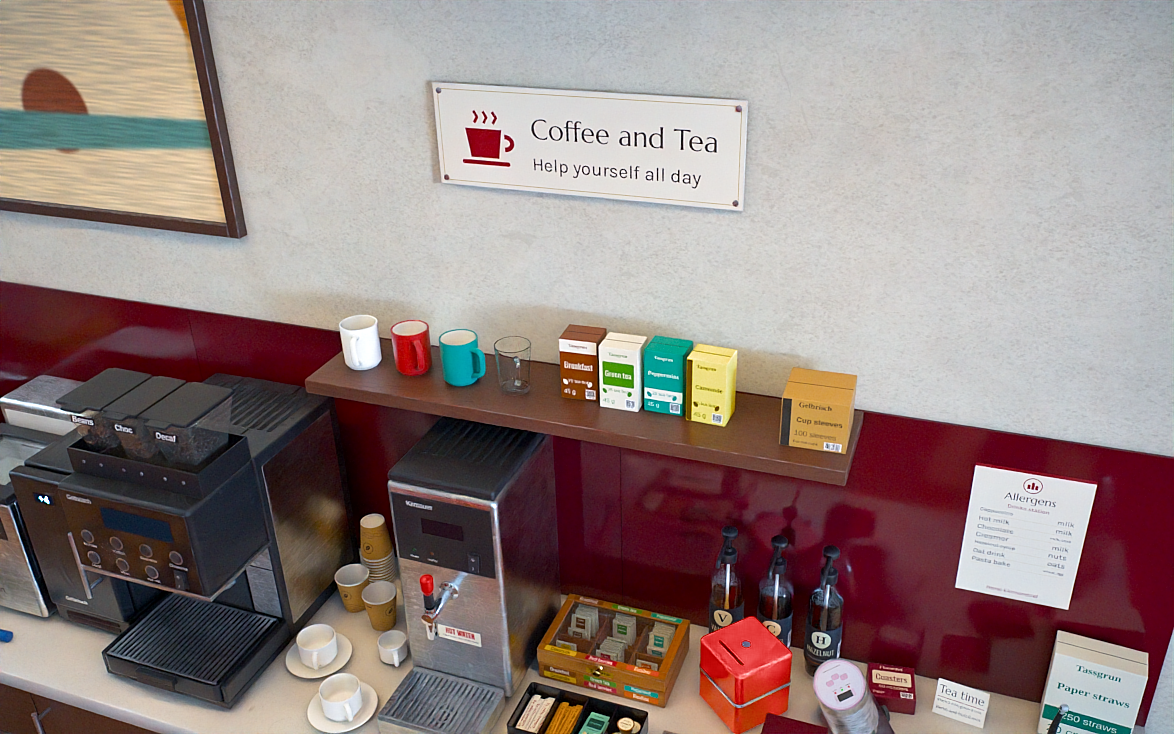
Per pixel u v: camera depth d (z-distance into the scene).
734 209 1.903
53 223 2.558
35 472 2.243
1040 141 1.685
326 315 2.380
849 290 1.911
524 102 1.955
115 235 2.502
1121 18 1.569
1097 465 1.884
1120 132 1.638
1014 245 1.772
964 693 2.108
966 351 1.884
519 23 1.907
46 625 2.448
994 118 1.694
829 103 1.775
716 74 1.821
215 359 2.558
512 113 1.974
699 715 2.149
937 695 2.133
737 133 1.838
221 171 2.264
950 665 2.190
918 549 2.093
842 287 1.913
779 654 2.076
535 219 2.077
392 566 2.539
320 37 2.066
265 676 2.280
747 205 1.908
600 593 2.451
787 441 1.893
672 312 2.061
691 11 1.788
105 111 2.325
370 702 2.187
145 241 2.476
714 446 1.903
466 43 1.962
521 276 2.148
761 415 1.997
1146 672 1.938
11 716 2.450
